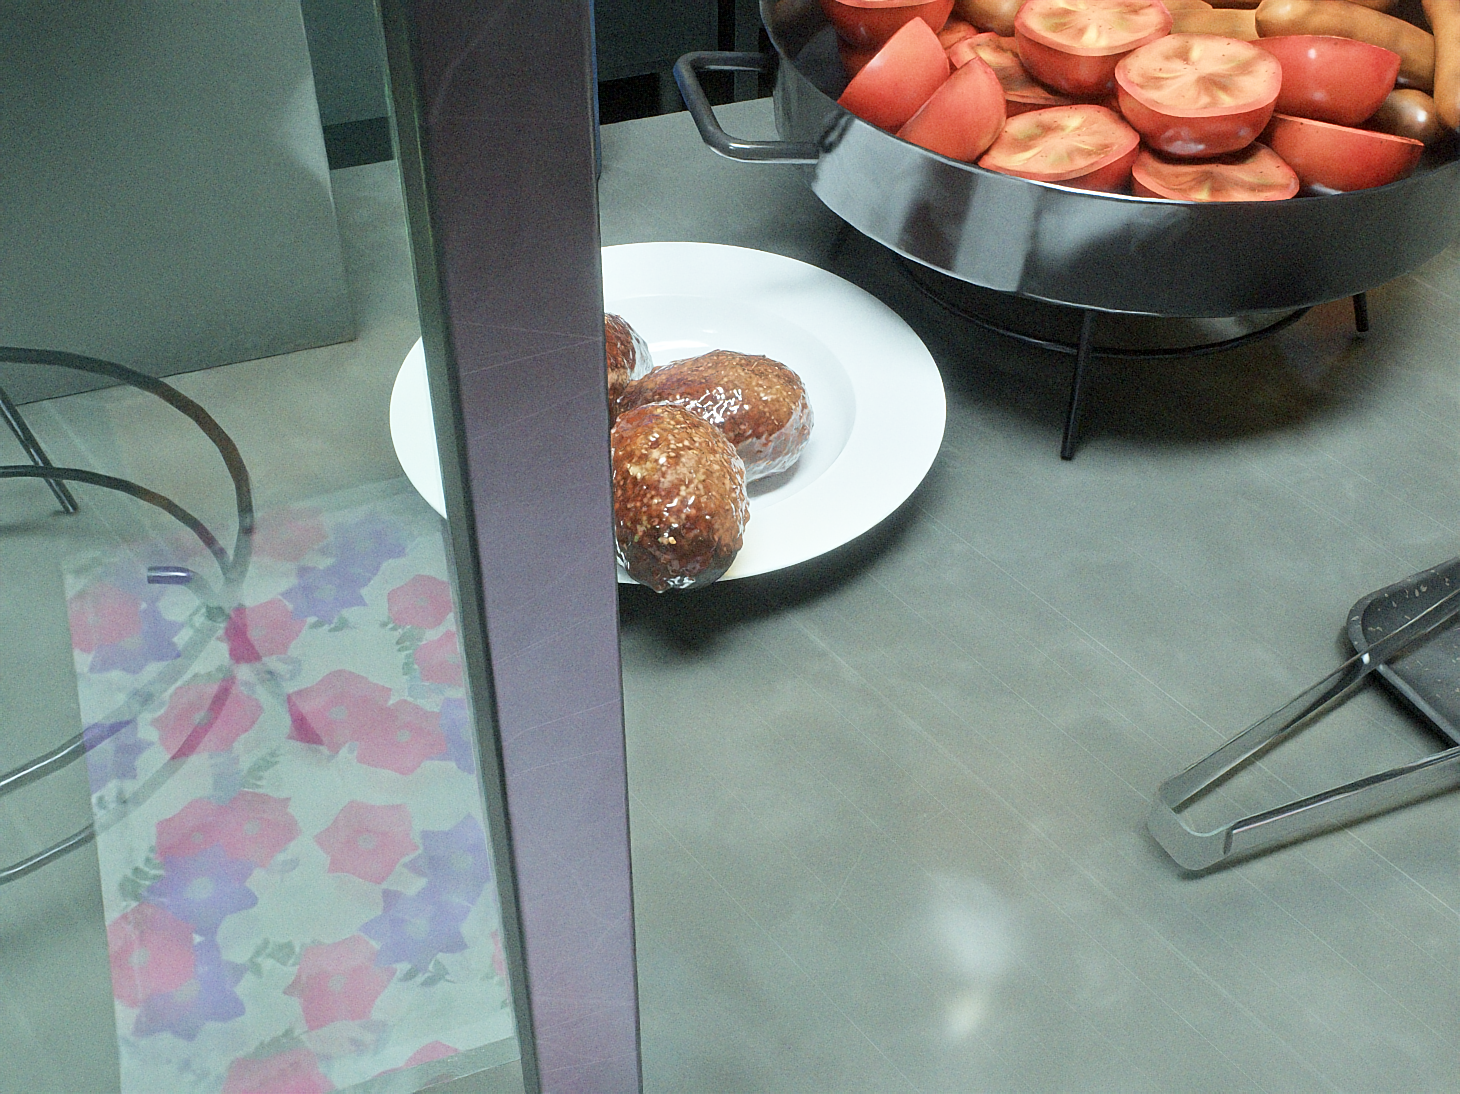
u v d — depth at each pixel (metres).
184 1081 0.529
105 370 0.643
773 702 0.645
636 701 0.645
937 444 0.700
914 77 0.703
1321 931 0.572
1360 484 0.740
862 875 0.587
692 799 0.611
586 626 0.304
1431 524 0.721
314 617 0.676
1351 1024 0.546
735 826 0.602
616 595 0.302
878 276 0.854
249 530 0.577
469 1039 0.540
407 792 0.612
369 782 0.616
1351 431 0.766
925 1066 0.534
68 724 0.635
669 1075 0.531
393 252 0.867
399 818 0.604
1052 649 0.666
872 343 0.754
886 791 0.614
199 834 0.598
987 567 0.700
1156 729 0.636
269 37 0.704
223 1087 0.527
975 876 0.587
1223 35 0.748
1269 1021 0.547
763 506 0.716
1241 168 0.687
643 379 0.709
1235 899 0.581
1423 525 0.721
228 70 0.707
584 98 0.238
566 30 0.230
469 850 0.594
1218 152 0.682
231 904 0.577
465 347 0.257
